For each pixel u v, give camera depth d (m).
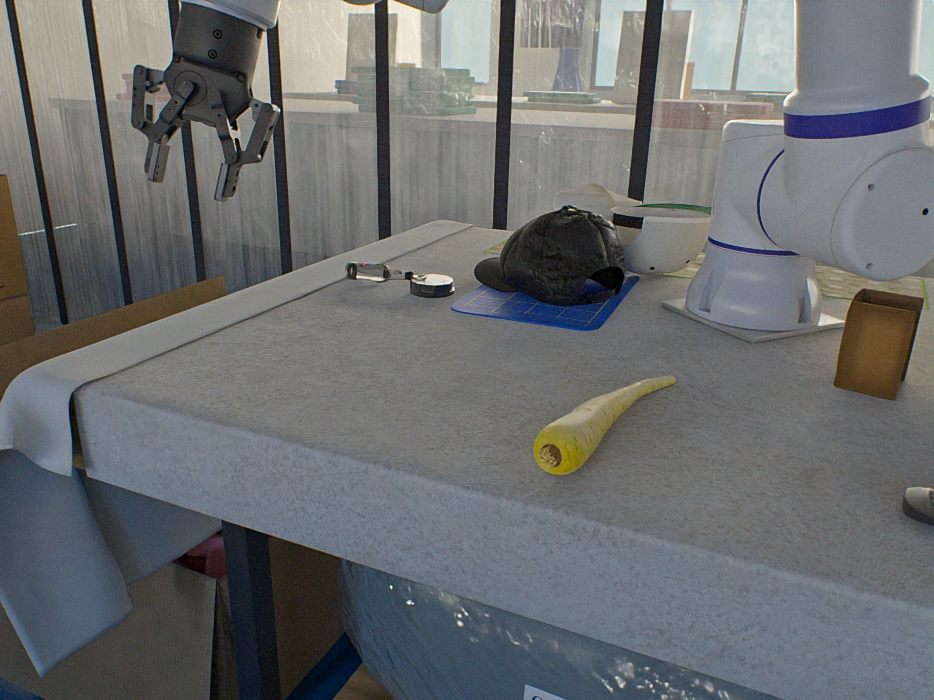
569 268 1.169
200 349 0.985
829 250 0.901
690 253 1.329
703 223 1.309
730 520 0.635
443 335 1.058
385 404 0.836
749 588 0.585
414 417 0.807
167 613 1.259
